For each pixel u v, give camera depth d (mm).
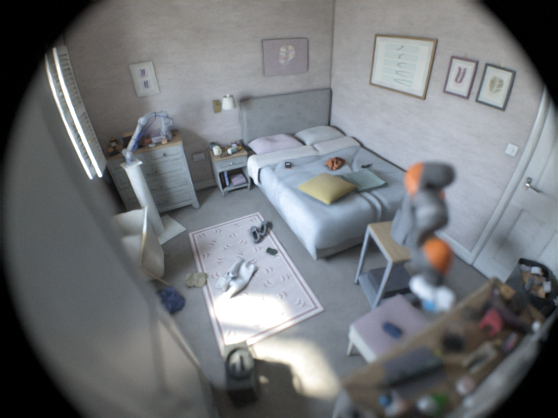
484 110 1868
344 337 1891
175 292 2190
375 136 3134
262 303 2144
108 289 589
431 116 2344
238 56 2894
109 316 542
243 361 1492
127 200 2808
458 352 1046
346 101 3427
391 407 843
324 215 2146
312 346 1845
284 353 1809
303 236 2281
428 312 2016
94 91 2426
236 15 2628
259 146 3218
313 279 2336
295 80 3368
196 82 2856
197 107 3020
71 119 1794
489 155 1947
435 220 1006
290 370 1710
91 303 479
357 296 2178
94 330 438
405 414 872
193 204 3225
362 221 2227
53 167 473
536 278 1643
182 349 1174
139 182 2452
